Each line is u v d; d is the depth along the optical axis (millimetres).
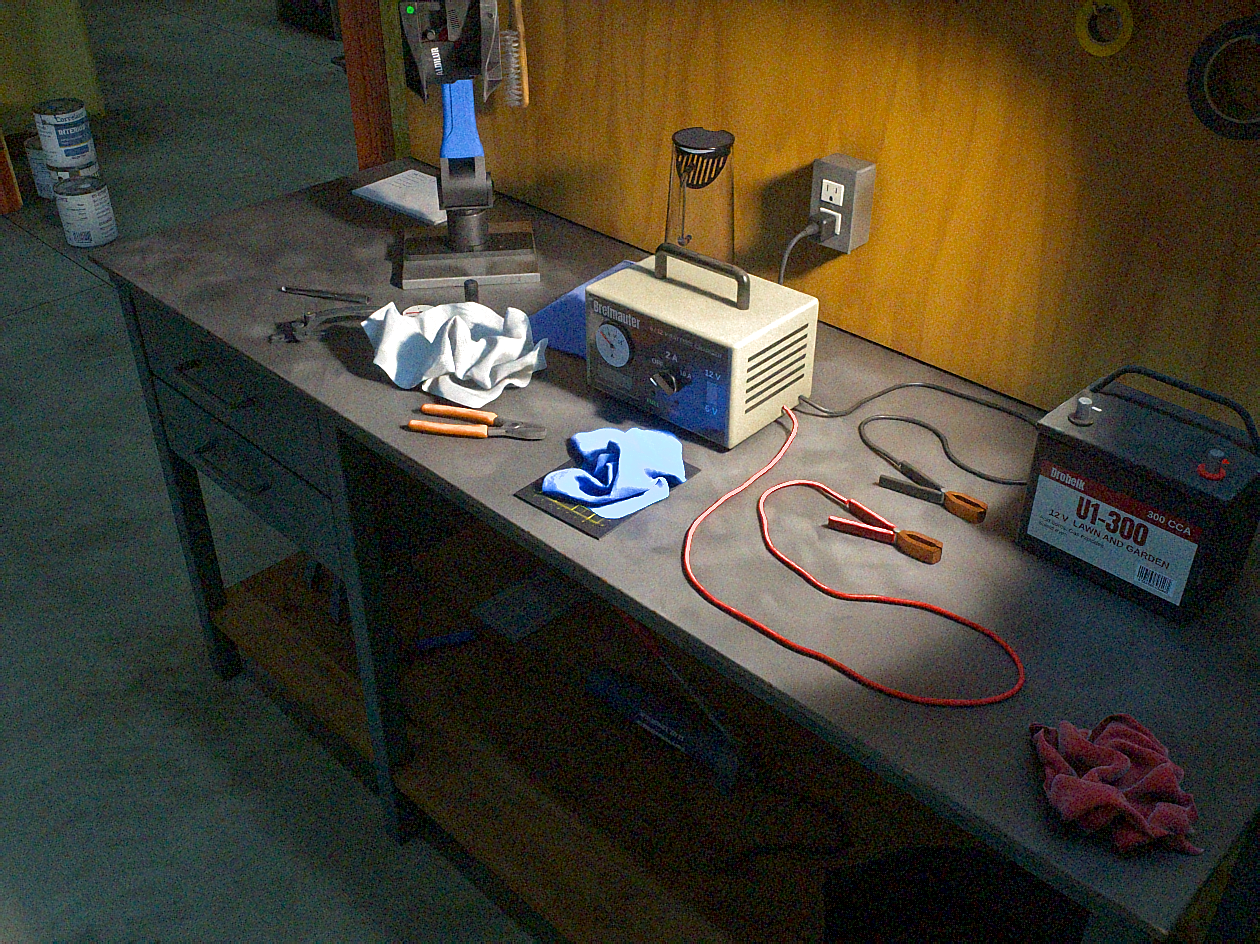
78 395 3420
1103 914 1025
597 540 1375
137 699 2446
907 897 1832
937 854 1815
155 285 1912
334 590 2369
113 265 1972
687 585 1310
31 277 4046
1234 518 1211
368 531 1798
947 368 1677
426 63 1518
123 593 2715
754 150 1763
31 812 2212
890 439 1546
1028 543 1353
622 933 1802
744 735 2125
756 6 1661
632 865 1901
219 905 2050
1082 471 1267
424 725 2145
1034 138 1456
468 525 2015
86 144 4314
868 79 1584
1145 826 997
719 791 2020
